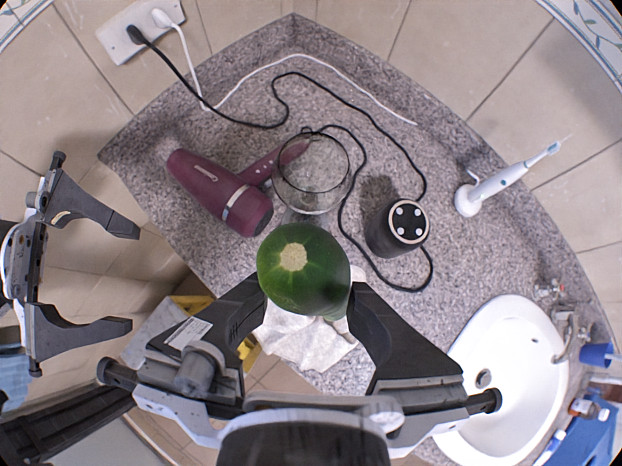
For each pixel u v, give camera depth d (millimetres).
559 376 387
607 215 261
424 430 71
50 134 259
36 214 120
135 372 81
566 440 438
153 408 72
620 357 248
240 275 427
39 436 138
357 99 522
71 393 757
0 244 91
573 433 437
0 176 202
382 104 523
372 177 479
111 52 243
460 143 460
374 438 57
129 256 695
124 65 300
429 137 510
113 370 78
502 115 350
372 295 147
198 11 324
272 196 461
